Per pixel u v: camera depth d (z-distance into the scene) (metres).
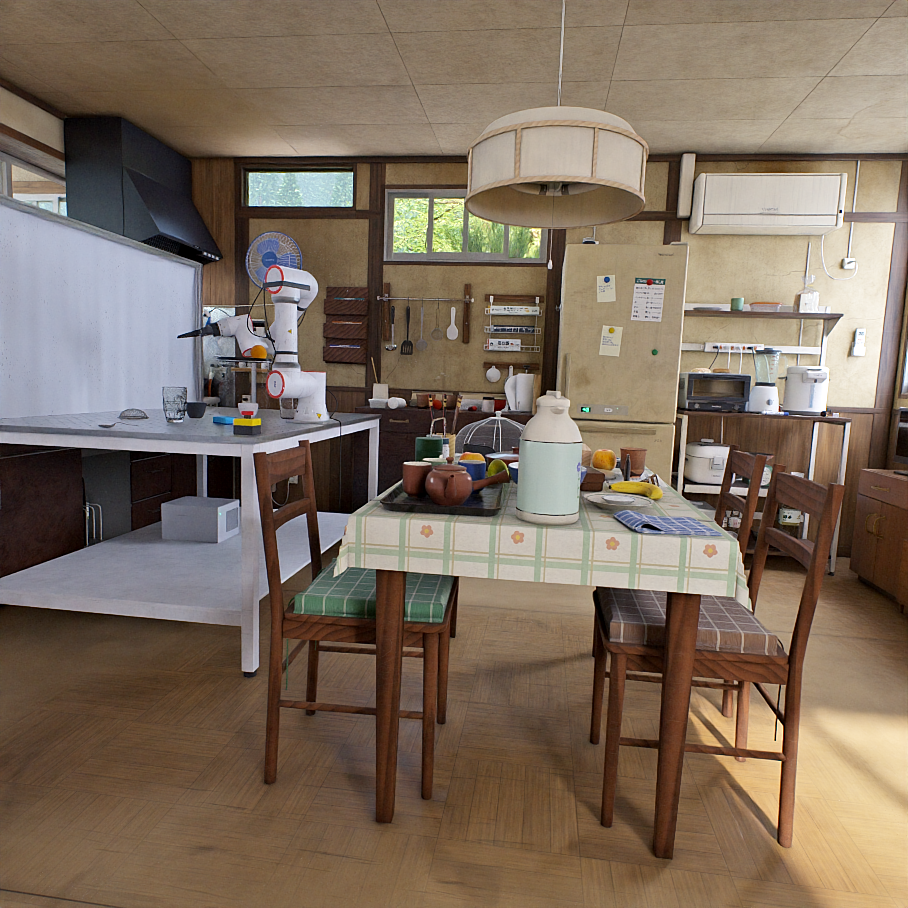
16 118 3.397
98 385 2.952
